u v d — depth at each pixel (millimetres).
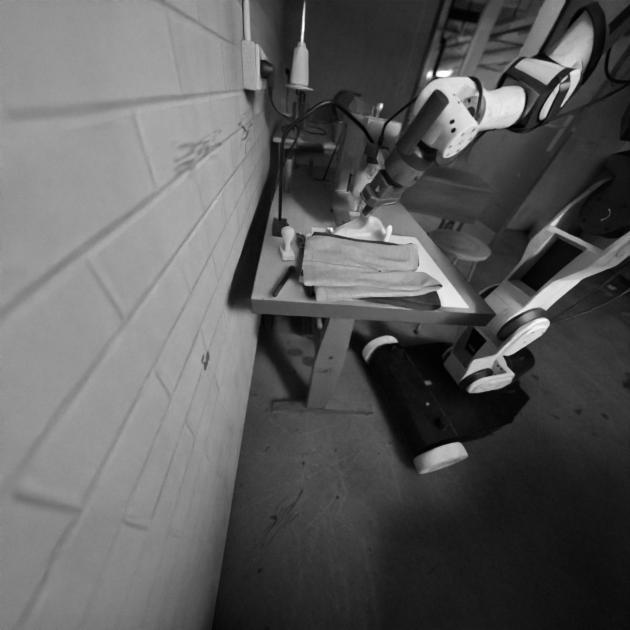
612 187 537
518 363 1017
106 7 181
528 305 681
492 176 2396
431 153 491
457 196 1629
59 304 157
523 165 2090
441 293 574
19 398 136
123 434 230
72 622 183
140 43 222
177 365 340
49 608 163
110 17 186
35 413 146
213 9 401
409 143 461
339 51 2062
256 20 788
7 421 131
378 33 1999
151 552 297
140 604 278
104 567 214
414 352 1218
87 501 190
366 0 1878
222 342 585
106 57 184
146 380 264
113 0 188
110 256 200
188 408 391
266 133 1240
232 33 520
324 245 626
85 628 196
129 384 235
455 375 1015
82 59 164
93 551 200
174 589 376
